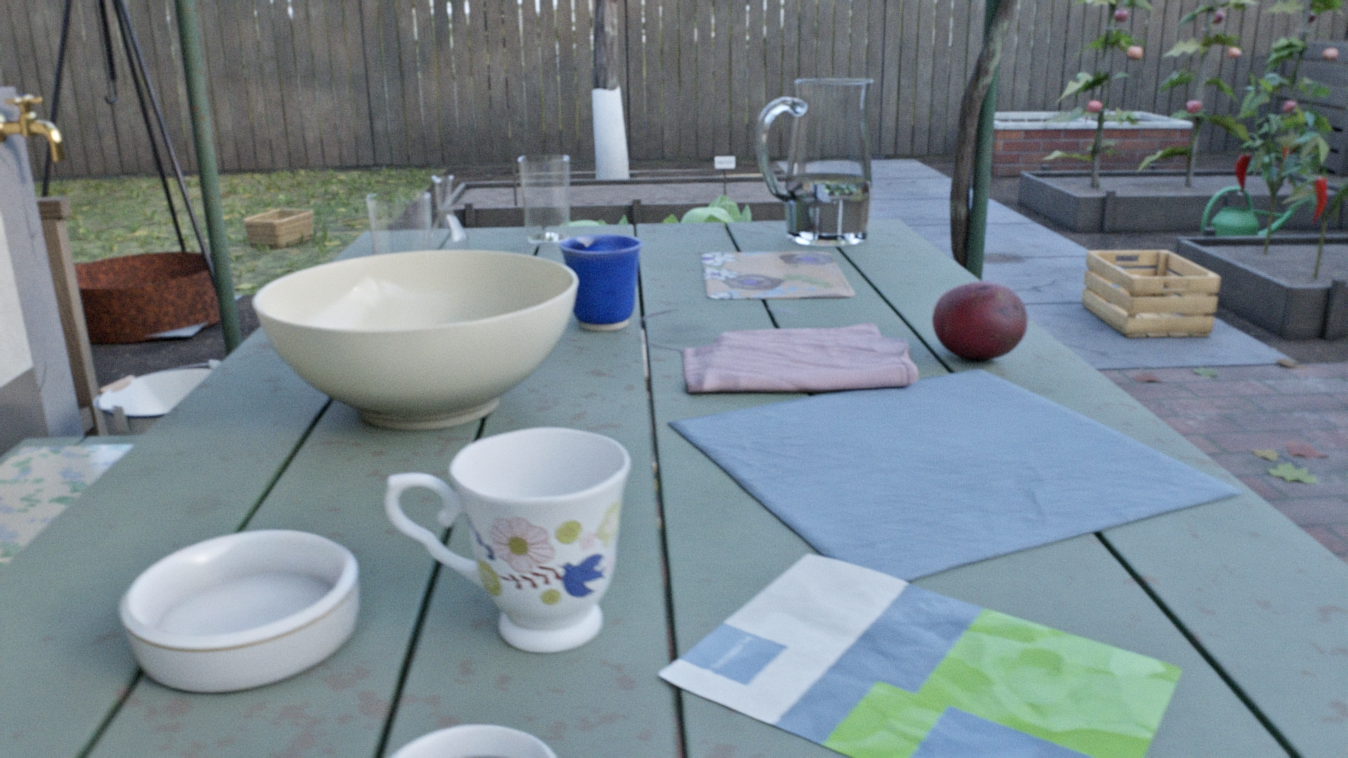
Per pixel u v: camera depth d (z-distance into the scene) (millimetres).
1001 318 924
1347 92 6700
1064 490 700
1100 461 744
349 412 859
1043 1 7263
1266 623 548
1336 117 6823
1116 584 589
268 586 579
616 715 488
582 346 1018
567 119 7350
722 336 1021
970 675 511
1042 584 591
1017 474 725
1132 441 777
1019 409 841
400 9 7045
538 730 478
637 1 7122
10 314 2028
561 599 518
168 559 561
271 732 476
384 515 683
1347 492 2391
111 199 6490
